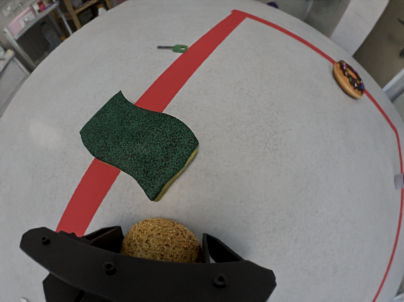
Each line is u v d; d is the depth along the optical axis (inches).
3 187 5.11
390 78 7.58
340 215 4.62
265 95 6.93
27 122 6.80
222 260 3.44
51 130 6.45
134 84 7.24
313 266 3.92
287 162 5.71
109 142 4.98
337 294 2.78
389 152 5.57
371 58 12.05
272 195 5.26
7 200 4.84
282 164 5.68
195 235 4.85
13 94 15.33
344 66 6.71
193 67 7.57
